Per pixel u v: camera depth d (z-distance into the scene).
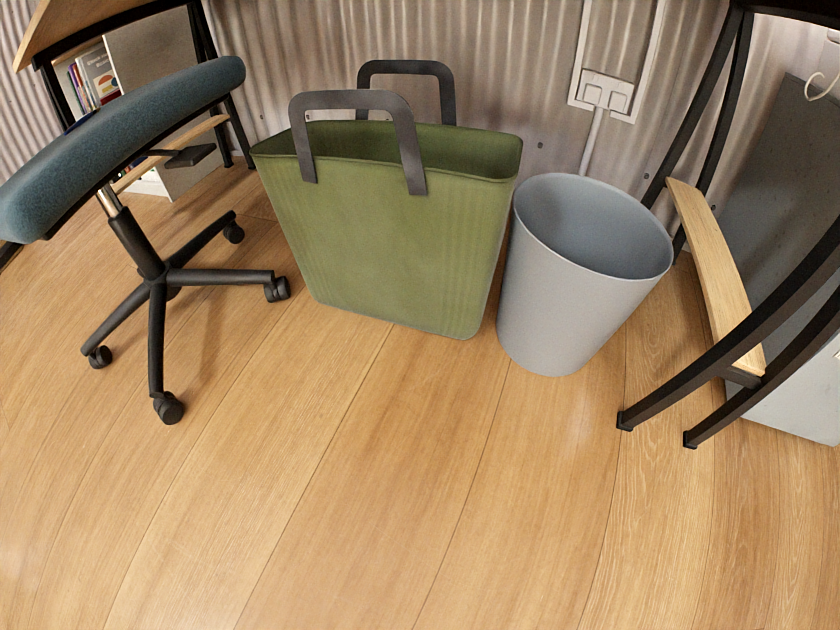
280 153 0.456
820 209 0.254
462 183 0.339
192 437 0.485
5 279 0.860
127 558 0.333
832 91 0.157
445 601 0.346
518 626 0.315
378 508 0.430
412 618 0.331
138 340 0.613
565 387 0.537
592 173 0.765
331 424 0.509
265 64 0.824
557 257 0.347
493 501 0.431
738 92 0.349
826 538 0.231
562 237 0.555
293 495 0.438
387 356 0.585
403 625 0.325
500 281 0.690
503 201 0.348
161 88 0.281
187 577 0.338
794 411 0.341
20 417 0.455
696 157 0.574
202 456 0.466
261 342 0.607
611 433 0.480
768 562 0.269
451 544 0.396
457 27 0.599
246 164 1.111
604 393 0.525
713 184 0.593
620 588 0.326
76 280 0.770
